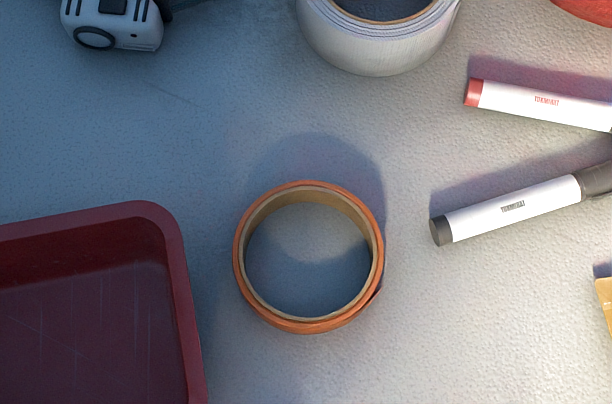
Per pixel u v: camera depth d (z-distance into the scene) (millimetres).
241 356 467
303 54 516
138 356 463
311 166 497
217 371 464
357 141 501
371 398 460
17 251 429
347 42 476
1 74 513
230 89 510
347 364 465
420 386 462
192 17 523
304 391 461
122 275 475
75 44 518
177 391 458
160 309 470
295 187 467
